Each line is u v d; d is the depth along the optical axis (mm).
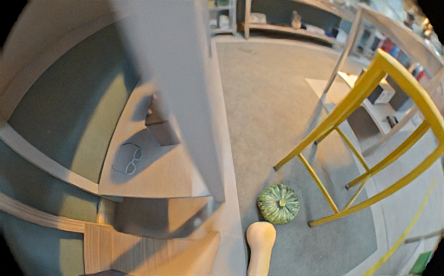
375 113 569
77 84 383
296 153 494
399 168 566
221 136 806
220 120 872
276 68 1233
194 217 573
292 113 891
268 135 798
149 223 550
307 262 415
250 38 1788
